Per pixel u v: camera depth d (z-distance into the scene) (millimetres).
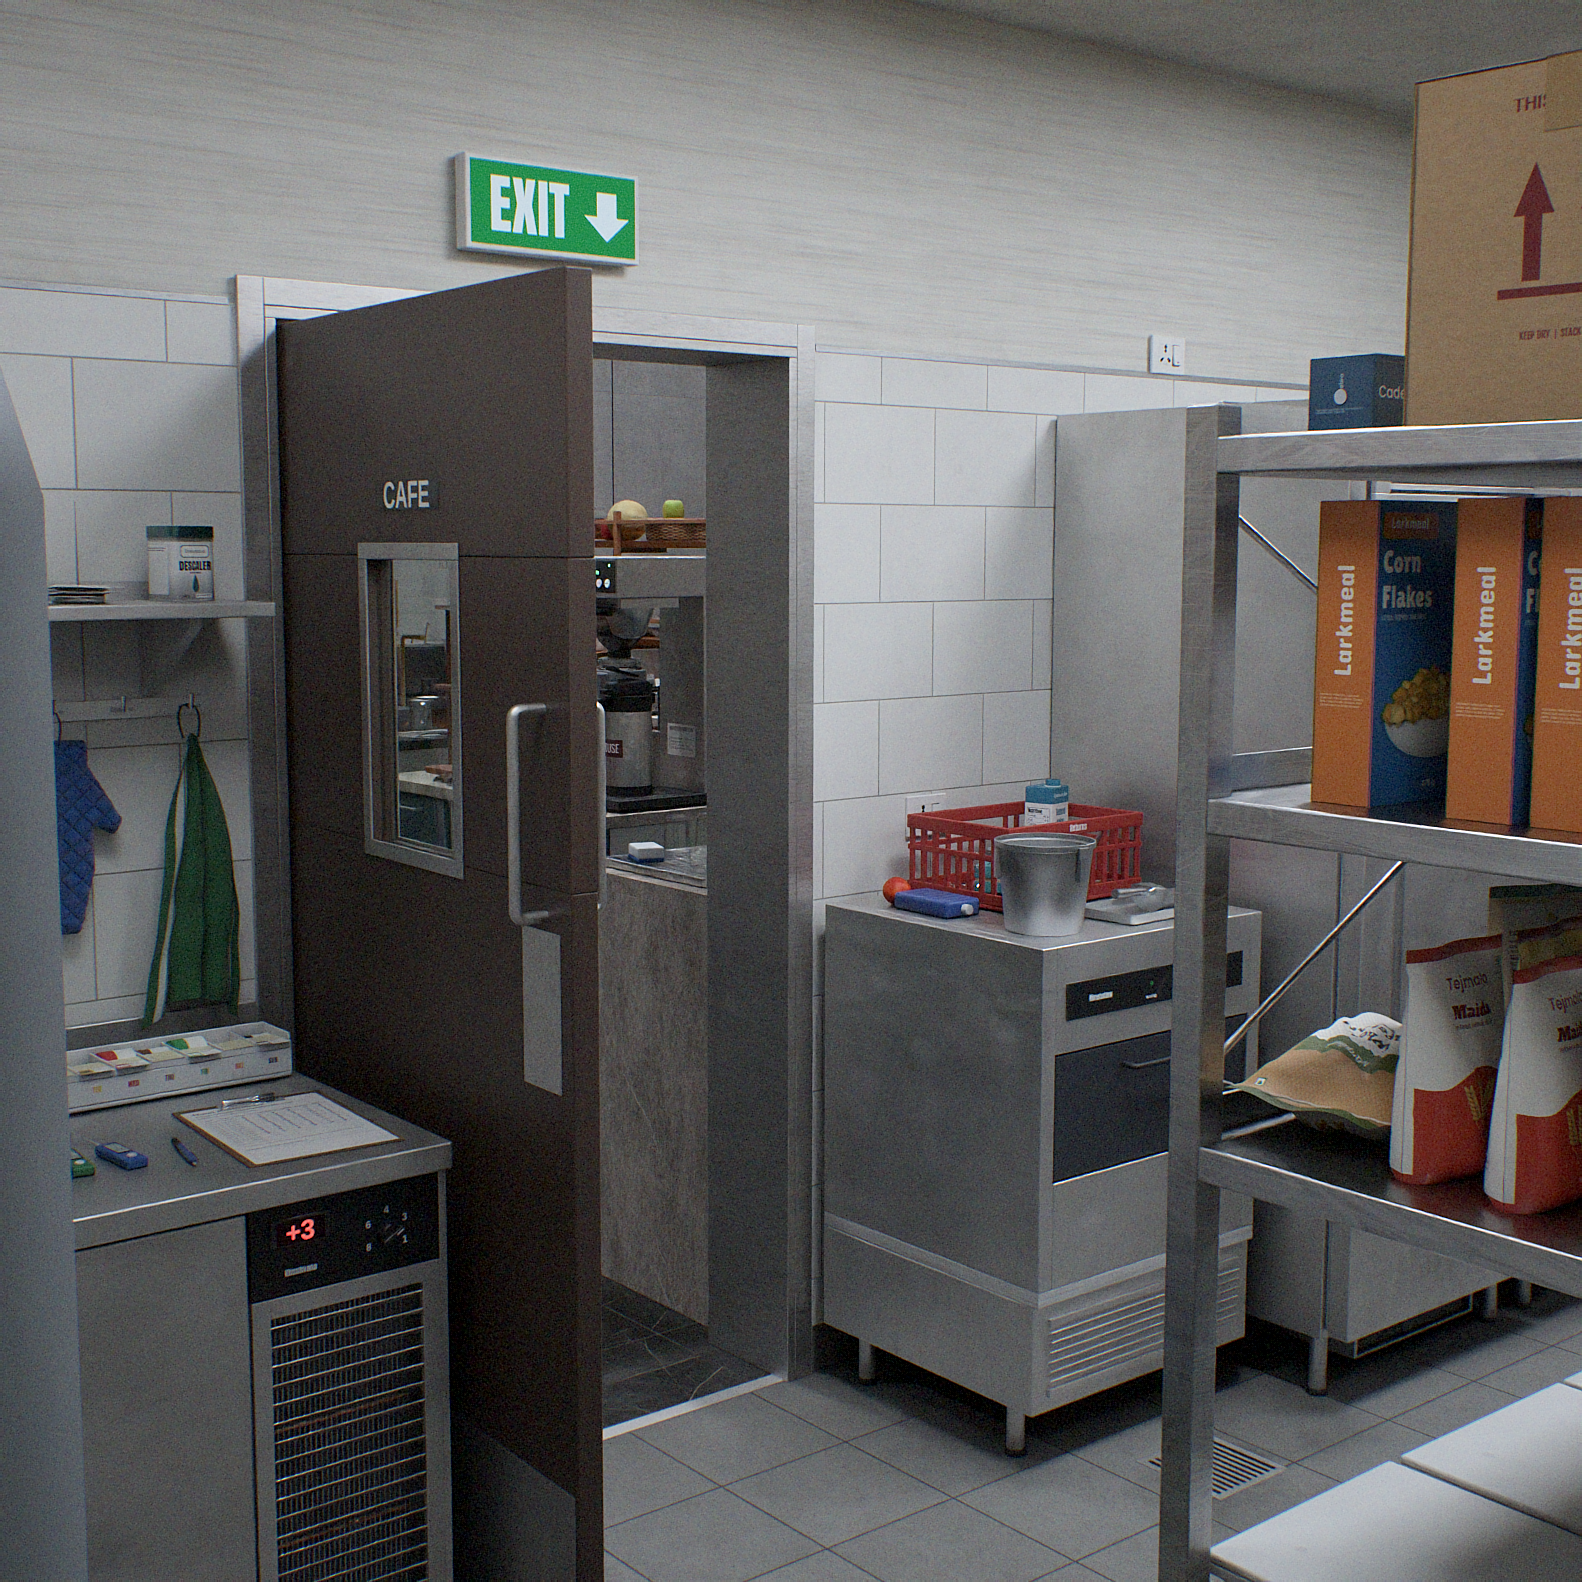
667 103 3762
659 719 6896
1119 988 3788
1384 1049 2013
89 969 3219
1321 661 1900
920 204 4174
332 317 3149
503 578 2781
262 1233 2731
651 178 3755
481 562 2827
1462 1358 4350
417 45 3434
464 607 2875
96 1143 2843
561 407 2630
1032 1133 3710
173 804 3230
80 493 3141
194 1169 2755
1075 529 4435
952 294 4252
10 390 3060
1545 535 1715
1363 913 3936
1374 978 3978
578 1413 2781
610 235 3660
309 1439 2848
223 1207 2675
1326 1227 4060
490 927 2880
